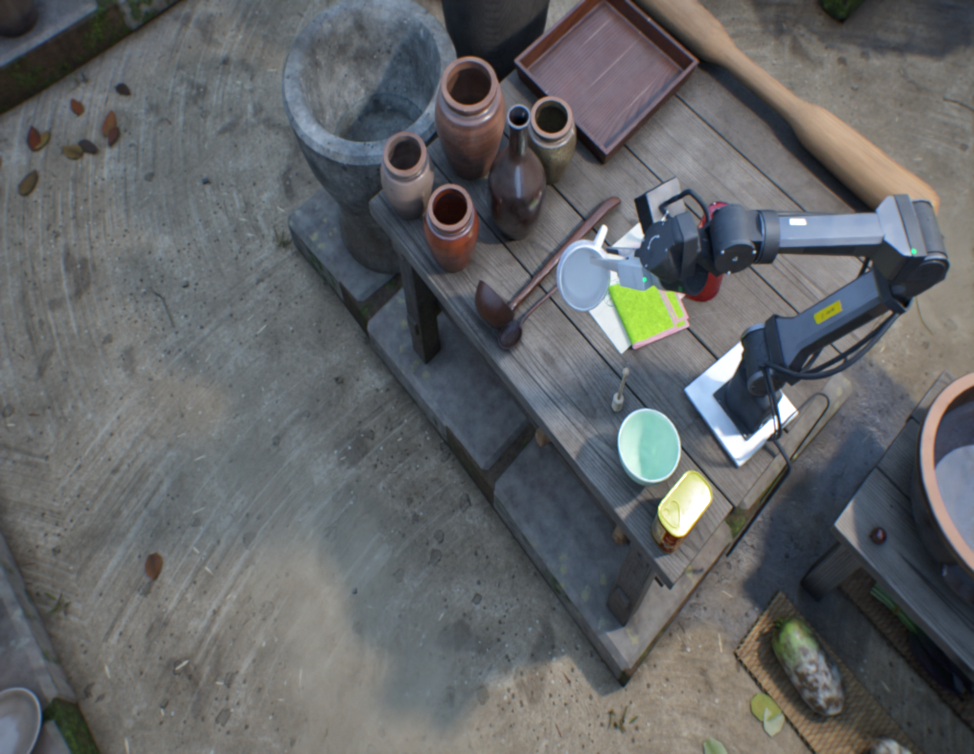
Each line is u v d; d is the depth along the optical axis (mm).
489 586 1856
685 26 1669
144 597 1865
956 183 2315
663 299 1451
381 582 1865
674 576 1248
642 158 1604
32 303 2212
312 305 2193
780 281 1473
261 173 2393
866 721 1715
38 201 2359
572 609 1768
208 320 2179
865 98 2460
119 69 2579
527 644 1799
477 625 1819
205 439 2030
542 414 1370
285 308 2191
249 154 2424
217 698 1767
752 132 1624
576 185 1579
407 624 1823
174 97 2526
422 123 1710
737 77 1638
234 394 2082
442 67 1777
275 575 1878
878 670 1767
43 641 1769
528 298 1471
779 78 2505
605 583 1732
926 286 1029
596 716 1734
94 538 1927
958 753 1702
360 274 2087
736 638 1798
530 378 1400
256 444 2021
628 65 1698
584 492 1820
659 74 1685
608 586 1729
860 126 2415
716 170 1586
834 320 1134
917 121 2415
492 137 1488
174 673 1792
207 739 1733
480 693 1758
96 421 2057
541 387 1392
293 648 1807
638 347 1419
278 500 1956
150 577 1884
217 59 2593
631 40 1728
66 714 1678
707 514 1290
